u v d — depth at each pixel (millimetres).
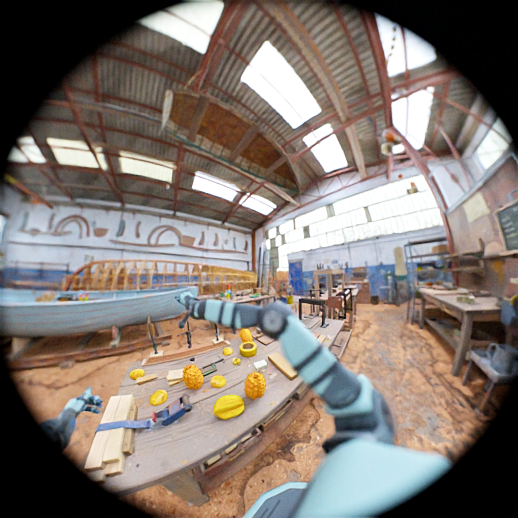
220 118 1431
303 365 155
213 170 4154
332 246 4926
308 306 4085
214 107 1146
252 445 259
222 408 201
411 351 756
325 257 5213
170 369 365
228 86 1232
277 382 368
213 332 2183
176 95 687
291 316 211
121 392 147
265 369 456
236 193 5874
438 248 1004
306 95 1411
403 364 653
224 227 7864
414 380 408
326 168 4350
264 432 347
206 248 7109
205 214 6926
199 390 293
